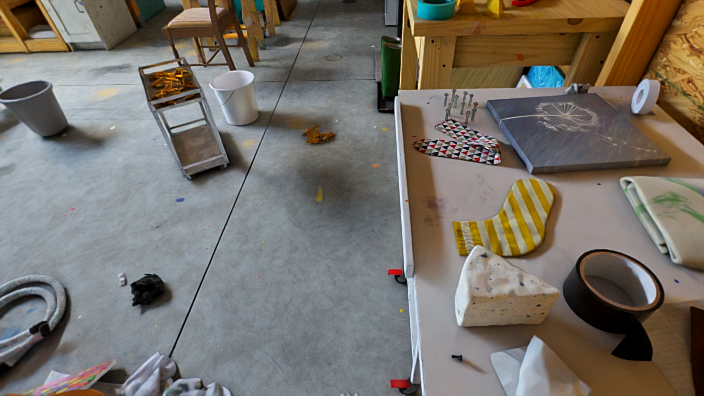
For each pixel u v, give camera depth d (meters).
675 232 0.512
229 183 1.897
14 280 1.460
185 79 1.906
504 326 0.446
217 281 1.447
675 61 0.828
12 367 1.228
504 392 0.391
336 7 4.138
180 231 1.659
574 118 0.750
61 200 1.859
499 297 0.401
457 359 0.419
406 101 0.872
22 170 2.070
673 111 0.833
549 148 0.678
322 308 1.337
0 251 1.620
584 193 0.611
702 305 0.453
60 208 1.814
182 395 1.095
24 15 3.483
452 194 0.624
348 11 4.005
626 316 0.405
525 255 0.523
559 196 0.608
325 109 2.424
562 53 1.032
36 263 1.559
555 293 0.400
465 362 0.416
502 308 0.415
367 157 2.008
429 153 0.709
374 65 2.911
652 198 0.561
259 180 1.904
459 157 0.695
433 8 0.916
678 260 0.489
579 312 0.446
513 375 0.400
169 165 2.039
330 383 1.143
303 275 1.449
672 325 0.436
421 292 0.486
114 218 1.743
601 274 0.486
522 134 0.716
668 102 0.848
